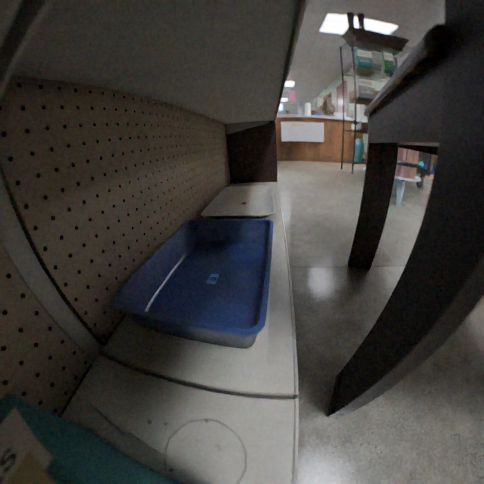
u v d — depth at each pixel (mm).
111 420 118
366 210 422
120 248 262
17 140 88
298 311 402
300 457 151
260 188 823
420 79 81
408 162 843
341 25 1476
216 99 387
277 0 72
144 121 288
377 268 493
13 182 93
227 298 284
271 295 286
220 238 434
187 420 132
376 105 220
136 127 270
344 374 213
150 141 317
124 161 256
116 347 205
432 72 63
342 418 189
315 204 1036
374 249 454
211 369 186
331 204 1026
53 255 146
